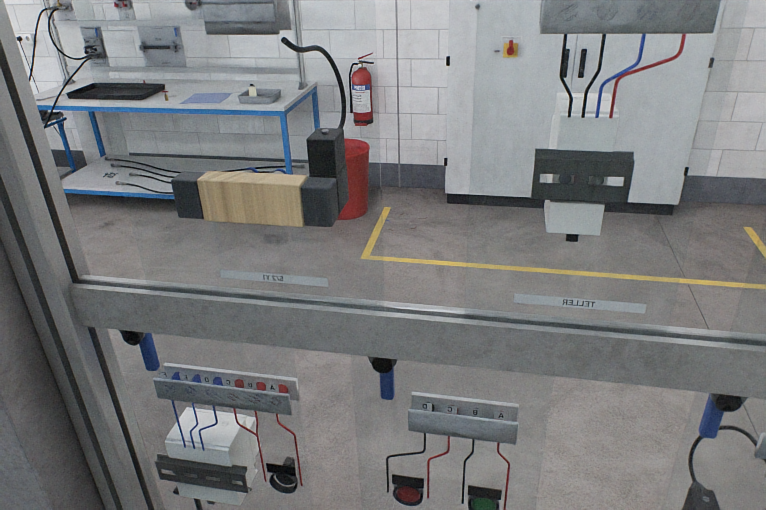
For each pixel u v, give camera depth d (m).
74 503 0.585
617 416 2.491
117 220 4.390
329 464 2.319
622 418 2.480
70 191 4.491
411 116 4.470
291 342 0.475
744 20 3.729
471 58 3.871
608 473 2.236
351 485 2.228
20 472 0.537
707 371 0.409
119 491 0.609
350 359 2.880
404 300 3.320
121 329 0.508
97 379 0.543
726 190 4.254
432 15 4.095
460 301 3.292
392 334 0.450
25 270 0.484
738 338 0.407
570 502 2.130
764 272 3.450
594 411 2.521
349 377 2.765
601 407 2.540
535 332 0.423
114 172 4.715
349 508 2.140
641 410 2.517
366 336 0.457
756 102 3.940
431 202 4.484
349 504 2.154
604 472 2.241
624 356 0.417
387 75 4.358
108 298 0.494
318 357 2.902
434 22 4.114
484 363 0.446
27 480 0.541
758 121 3.993
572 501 2.134
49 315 0.511
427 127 4.485
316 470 2.295
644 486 2.180
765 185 4.183
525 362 0.438
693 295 3.269
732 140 4.084
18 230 0.472
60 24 4.385
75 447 0.581
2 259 0.479
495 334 0.431
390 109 4.477
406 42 4.217
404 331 0.447
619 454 2.314
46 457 0.543
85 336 0.523
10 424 0.505
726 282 3.370
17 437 0.512
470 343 0.439
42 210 0.463
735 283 3.357
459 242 3.904
